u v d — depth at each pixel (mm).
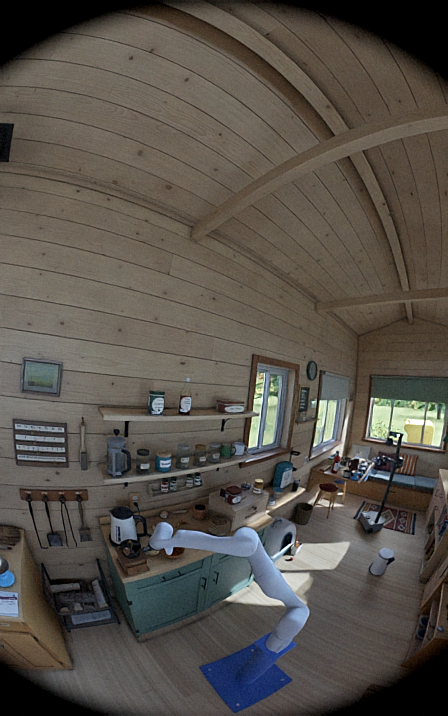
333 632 562
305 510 2375
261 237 1534
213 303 1493
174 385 1318
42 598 456
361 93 278
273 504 1581
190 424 1391
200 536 588
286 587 445
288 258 1779
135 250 1124
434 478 2075
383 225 1124
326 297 2430
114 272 1058
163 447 1268
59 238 836
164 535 612
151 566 726
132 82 346
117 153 737
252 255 1730
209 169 947
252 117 611
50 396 868
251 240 1566
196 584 871
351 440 3597
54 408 879
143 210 1125
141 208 1115
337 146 469
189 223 1328
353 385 3600
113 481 873
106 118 507
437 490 1450
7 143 354
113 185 941
